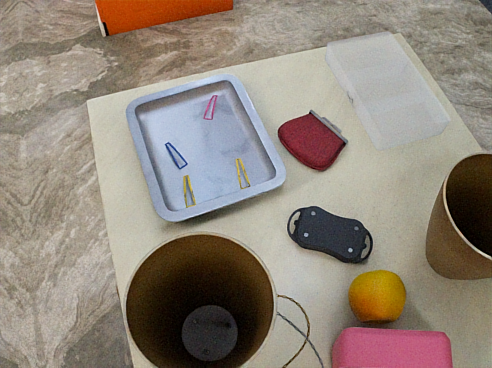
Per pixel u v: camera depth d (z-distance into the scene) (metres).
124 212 0.644
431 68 1.851
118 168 0.683
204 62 1.844
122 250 0.614
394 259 0.610
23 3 2.064
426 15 2.038
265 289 0.454
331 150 0.685
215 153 0.697
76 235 1.438
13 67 1.835
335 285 0.591
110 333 1.277
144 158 0.666
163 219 0.639
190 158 0.692
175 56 1.862
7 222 1.457
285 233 0.630
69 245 1.419
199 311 0.565
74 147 1.619
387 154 0.701
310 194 0.663
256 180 0.673
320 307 0.576
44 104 1.726
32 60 1.855
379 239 0.626
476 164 0.531
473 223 0.602
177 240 0.456
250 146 0.704
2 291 1.333
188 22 1.976
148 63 1.841
